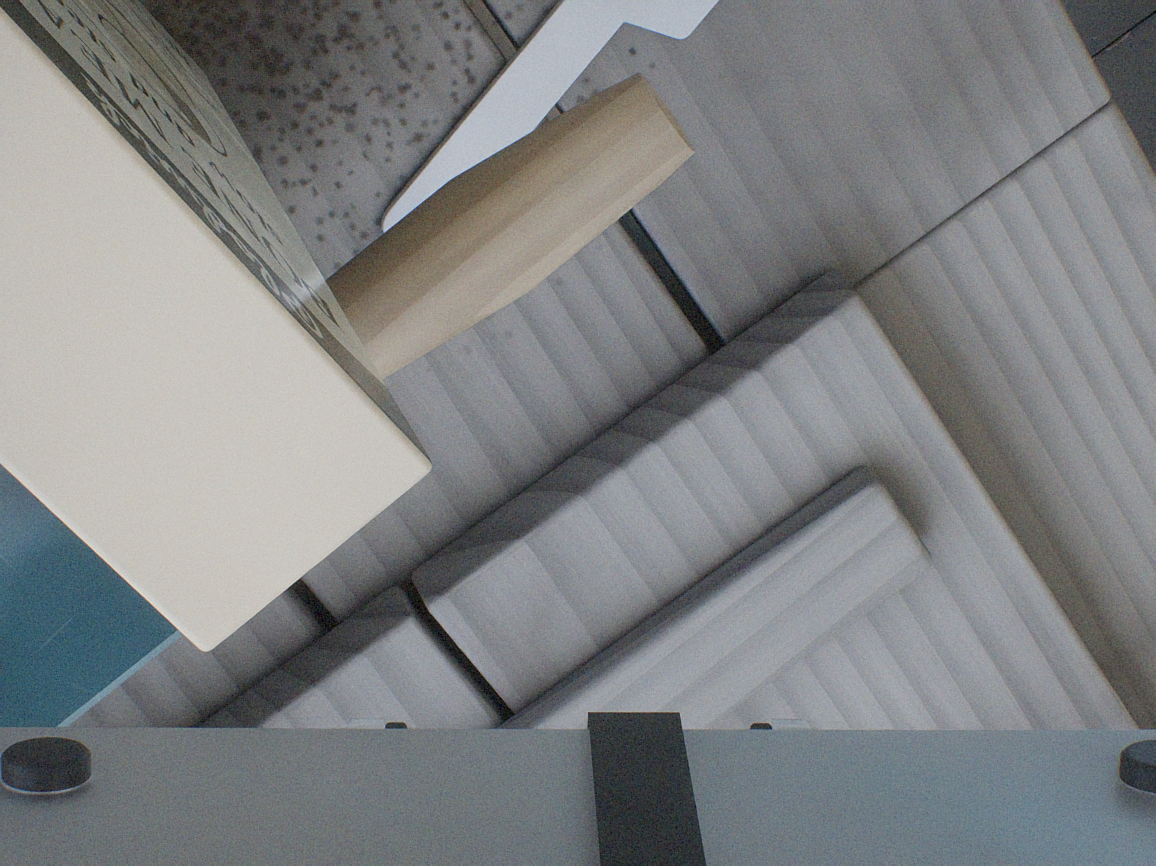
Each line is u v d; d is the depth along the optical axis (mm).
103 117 526
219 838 204
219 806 209
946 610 850
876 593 824
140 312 545
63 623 748
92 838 204
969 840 205
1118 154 820
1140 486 877
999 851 203
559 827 206
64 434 552
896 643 850
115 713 804
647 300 795
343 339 600
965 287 825
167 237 539
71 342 543
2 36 512
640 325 798
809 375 798
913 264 816
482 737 222
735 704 828
